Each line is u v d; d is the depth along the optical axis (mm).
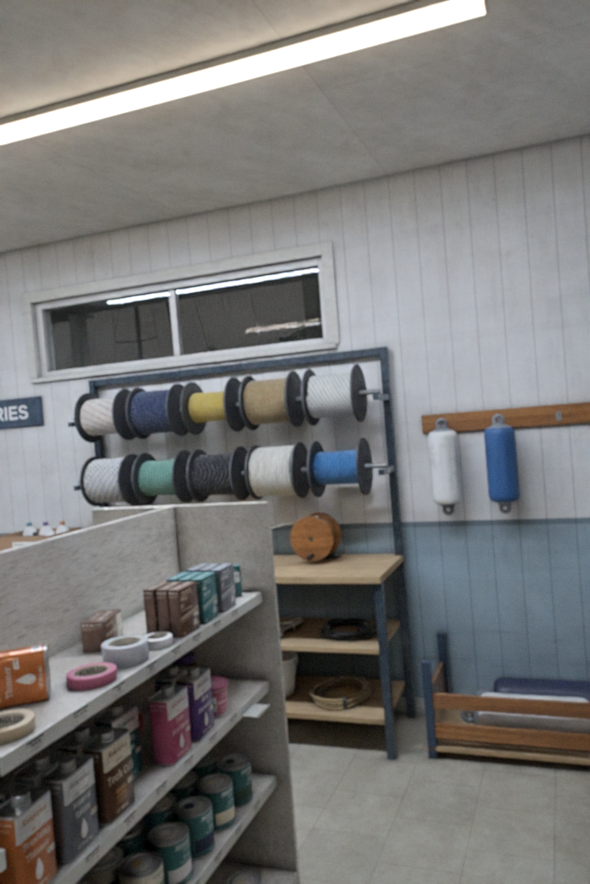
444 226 3754
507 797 3043
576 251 3541
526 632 3724
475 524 3783
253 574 2430
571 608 3640
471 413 3735
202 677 2036
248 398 3814
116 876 1807
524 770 3254
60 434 4678
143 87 2597
